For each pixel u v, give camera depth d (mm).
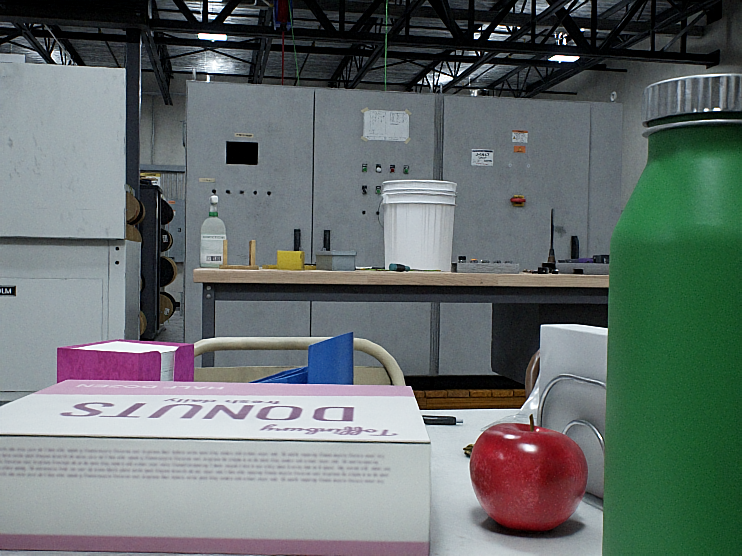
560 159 5248
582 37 9504
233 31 8811
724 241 342
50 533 506
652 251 357
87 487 505
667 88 367
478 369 5194
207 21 8838
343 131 5011
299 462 504
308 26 11766
